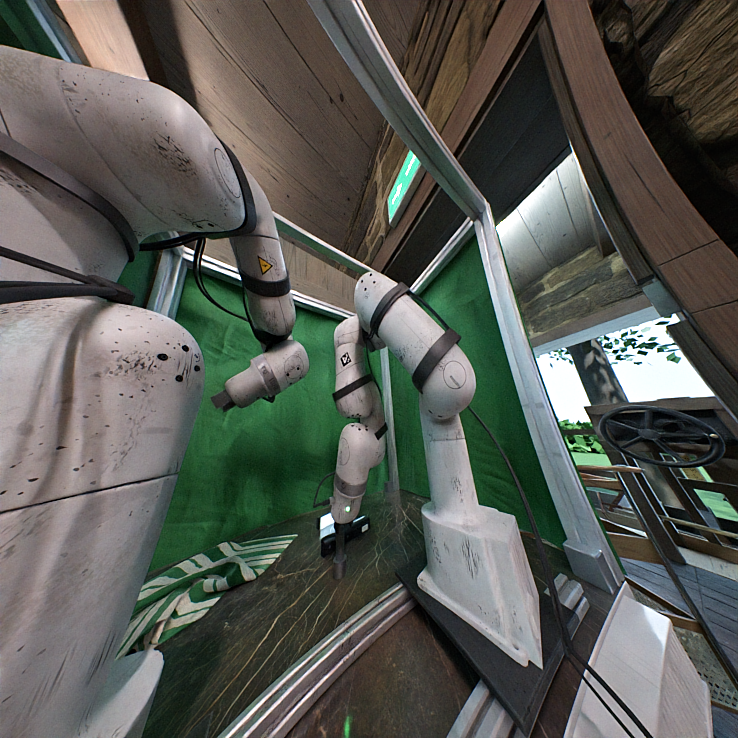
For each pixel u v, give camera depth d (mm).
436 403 251
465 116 804
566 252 2874
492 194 1016
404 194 1055
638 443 2337
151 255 629
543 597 269
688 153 406
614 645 267
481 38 815
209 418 632
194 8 1259
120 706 130
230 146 1637
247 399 329
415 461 833
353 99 1453
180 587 386
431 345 244
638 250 431
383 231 1368
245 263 291
